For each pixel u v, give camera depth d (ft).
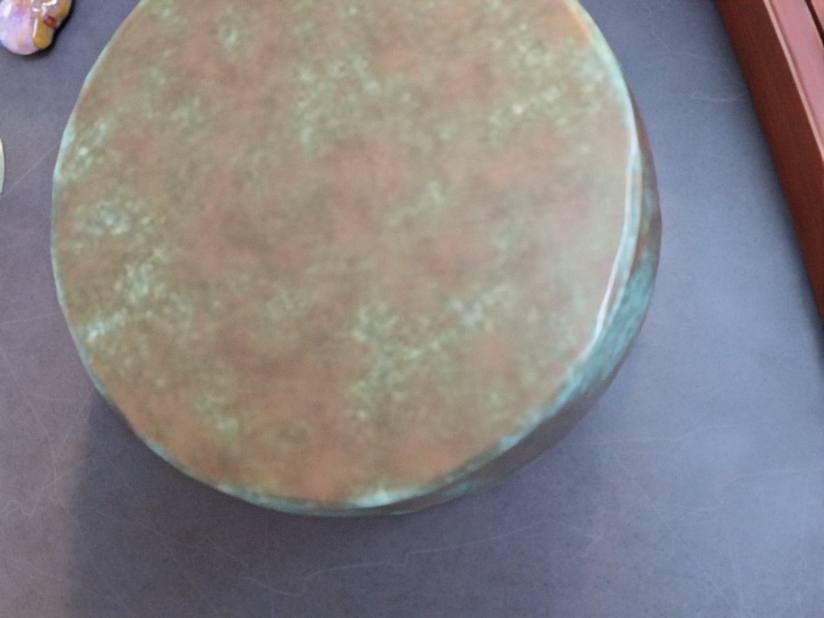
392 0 0.433
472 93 0.416
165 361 0.443
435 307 0.410
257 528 0.572
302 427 0.420
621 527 0.516
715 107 0.530
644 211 0.402
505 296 0.402
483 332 0.403
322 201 0.430
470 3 0.422
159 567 0.586
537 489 0.531
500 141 0.410
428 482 0.402
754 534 0.496
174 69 0.461
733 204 0.521
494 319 0.402
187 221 0.448
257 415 0.426
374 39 0.433
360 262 0.421
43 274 0.636
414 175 0.419
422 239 0.415
